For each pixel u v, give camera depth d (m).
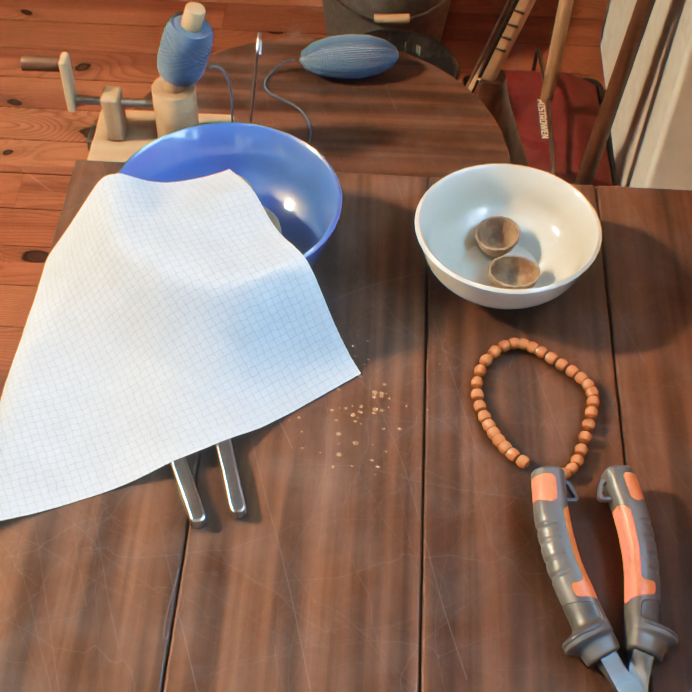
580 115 1.969
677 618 0.672
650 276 0.833
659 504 0.718
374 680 0.648
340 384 0.771
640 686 0.635
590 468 0.734
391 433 0.749
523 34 2.219
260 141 0.839
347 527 0.707
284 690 0.644
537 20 2.246
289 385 0.763
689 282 0.830
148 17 2.244
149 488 0.723
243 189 0.801
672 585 0.685
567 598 0.656
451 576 0.687
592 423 0.745
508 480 0.728
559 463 0.736
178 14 1.063
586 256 0.789
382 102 1.224
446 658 0.656
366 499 0.719
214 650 0.658
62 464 0.733
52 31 2.216
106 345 0.772
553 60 1.846
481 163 1.168
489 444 0.745
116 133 1.151
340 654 0.657
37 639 0.662
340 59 1.214
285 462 0.735
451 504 0.717
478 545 0.700
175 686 0.645
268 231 0.779
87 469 0.731
